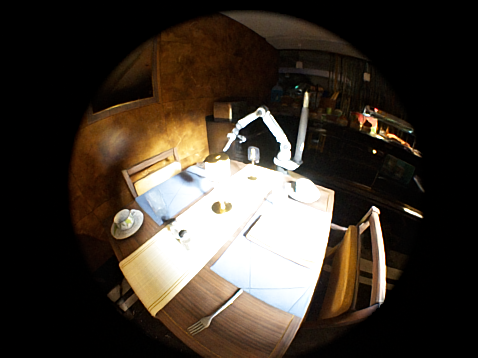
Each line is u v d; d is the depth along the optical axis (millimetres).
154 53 682
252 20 1081
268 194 703
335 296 315
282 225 515
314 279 351
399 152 1376
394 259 929
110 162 790
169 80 950
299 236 480
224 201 632
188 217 564
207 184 766
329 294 379
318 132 2043
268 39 1712
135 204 613
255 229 499
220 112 1371
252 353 190
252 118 945
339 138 1874
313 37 1348
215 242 471
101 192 772
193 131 1421
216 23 930
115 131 750
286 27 1194
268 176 846
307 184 710
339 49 1430
